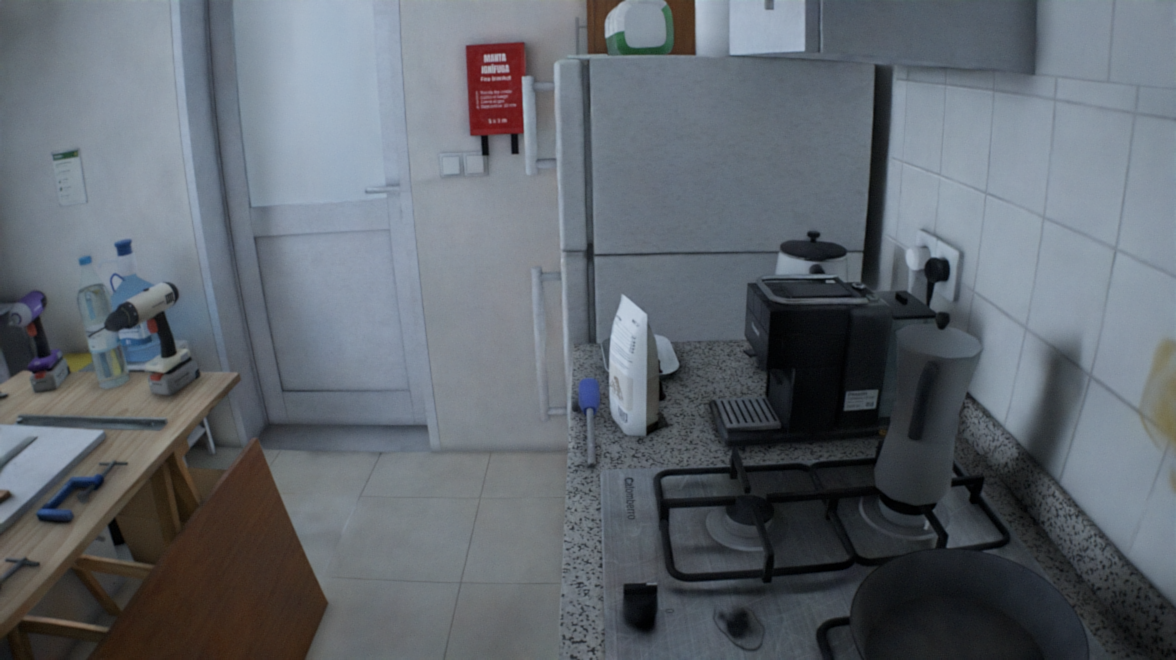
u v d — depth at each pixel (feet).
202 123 7.595
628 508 2.750
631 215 4.223
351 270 8.703
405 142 7.445
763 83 3.939
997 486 2.745
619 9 4.230
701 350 4.289
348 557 6.805
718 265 4.343
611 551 2.497
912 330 2.394
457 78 7.208
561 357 8.399
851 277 4.381
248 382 8.938
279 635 5.085
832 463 2.910
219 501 4.685
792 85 3.942
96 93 7.039
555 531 7.287
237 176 8.165
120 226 7.674
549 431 8.764
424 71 7.169
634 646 2.045
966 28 2.376
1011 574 1.840
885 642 1.793
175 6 6.735
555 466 8.511
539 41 7.085
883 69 4.066
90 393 4.544
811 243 3.822
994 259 2.913
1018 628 1.751
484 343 8.321
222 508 4.706
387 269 8.708
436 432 8.755
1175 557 1.685
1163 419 1.783
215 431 8.750
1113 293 2.057
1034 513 2.492
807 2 2.363
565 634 2.125
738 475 2.756
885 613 1.906
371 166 8.245
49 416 4.083
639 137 4.053
